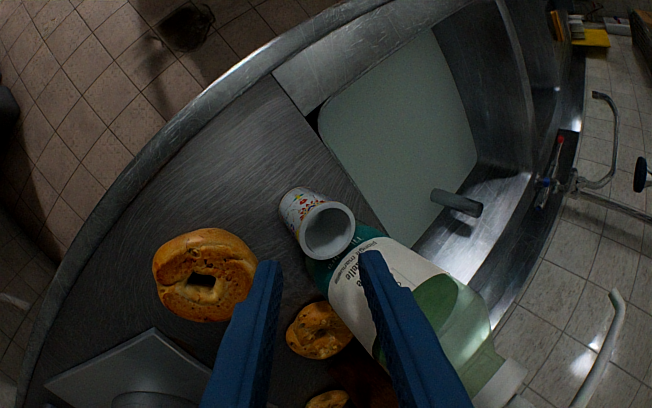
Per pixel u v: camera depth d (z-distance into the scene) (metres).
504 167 0.558
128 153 0.825
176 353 0.191
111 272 0.159
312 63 0.182
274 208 0.207
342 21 0.172
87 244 0.138
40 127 0.580
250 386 0.051
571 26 0.607
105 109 0.724
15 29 0.304
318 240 0.192
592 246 0.325
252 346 0.066
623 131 0.331
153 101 0.812
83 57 0.596
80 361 0.154
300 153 0.202
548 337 0.302
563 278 0.355
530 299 0.395
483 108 0.499
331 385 0.343
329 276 0.184
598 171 0.393
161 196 0.165
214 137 0.170
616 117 0.236
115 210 0.144
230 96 0.159
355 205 0.242
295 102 0.187
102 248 0.151
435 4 0.212
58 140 0.647
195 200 0.177
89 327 0.156
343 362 0.298
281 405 0.310
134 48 0.698
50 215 0.696
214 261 0.168
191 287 0.171
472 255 0.476
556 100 0.536
